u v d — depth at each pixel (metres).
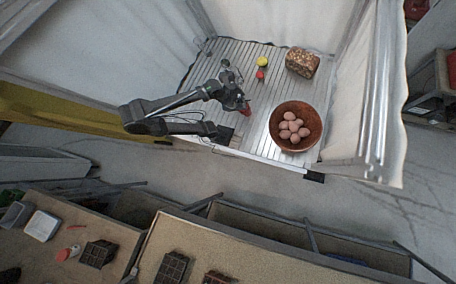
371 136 0.202
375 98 0.219
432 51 1.102
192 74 0.928
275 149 0.786
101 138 1.777
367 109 0.241
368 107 0.230
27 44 0.375
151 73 0.716
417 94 1.379
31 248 0.747
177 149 1.716
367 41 0.462
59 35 0.421
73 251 0.715
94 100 0.505
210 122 0.636
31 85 0.372
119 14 0.542
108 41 0.530
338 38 0.817
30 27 0.372
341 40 0.767
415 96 1.398
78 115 0.898
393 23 0.265
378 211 1.484
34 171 1.194
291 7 0.714
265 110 0.840
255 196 1.552
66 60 0.451
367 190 1.546
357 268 0.745
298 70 0.874
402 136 0.208
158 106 0.368
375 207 1.496
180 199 1.552
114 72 0.578
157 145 1.735
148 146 1.734
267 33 0.921
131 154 1.708
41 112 0.741
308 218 1.481
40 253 0.739
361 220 1.464
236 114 0.836
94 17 0.479
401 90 0.236
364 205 1.504
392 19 0.268
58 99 0.807
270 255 0.739
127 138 1.491
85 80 0.500
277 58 0.949
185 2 0.790
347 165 0.273
